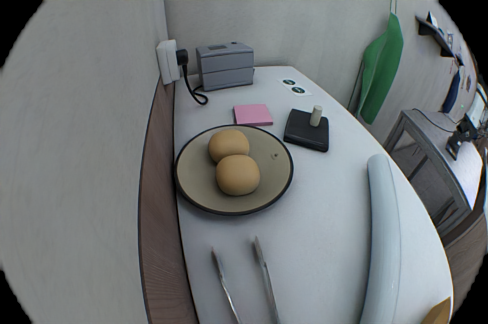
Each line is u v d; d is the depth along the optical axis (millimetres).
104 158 90
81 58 60
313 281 195
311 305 174
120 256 80
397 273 141
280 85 532
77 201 57
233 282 200
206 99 459
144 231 128
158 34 304
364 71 721
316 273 202
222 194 275
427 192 1232
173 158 342
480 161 311
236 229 247
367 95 883
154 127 230
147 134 194
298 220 254
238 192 257
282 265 213
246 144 298
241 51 436
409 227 223
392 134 538
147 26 206
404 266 181
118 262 76
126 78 135
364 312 137
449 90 1053
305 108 445
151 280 107
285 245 231
